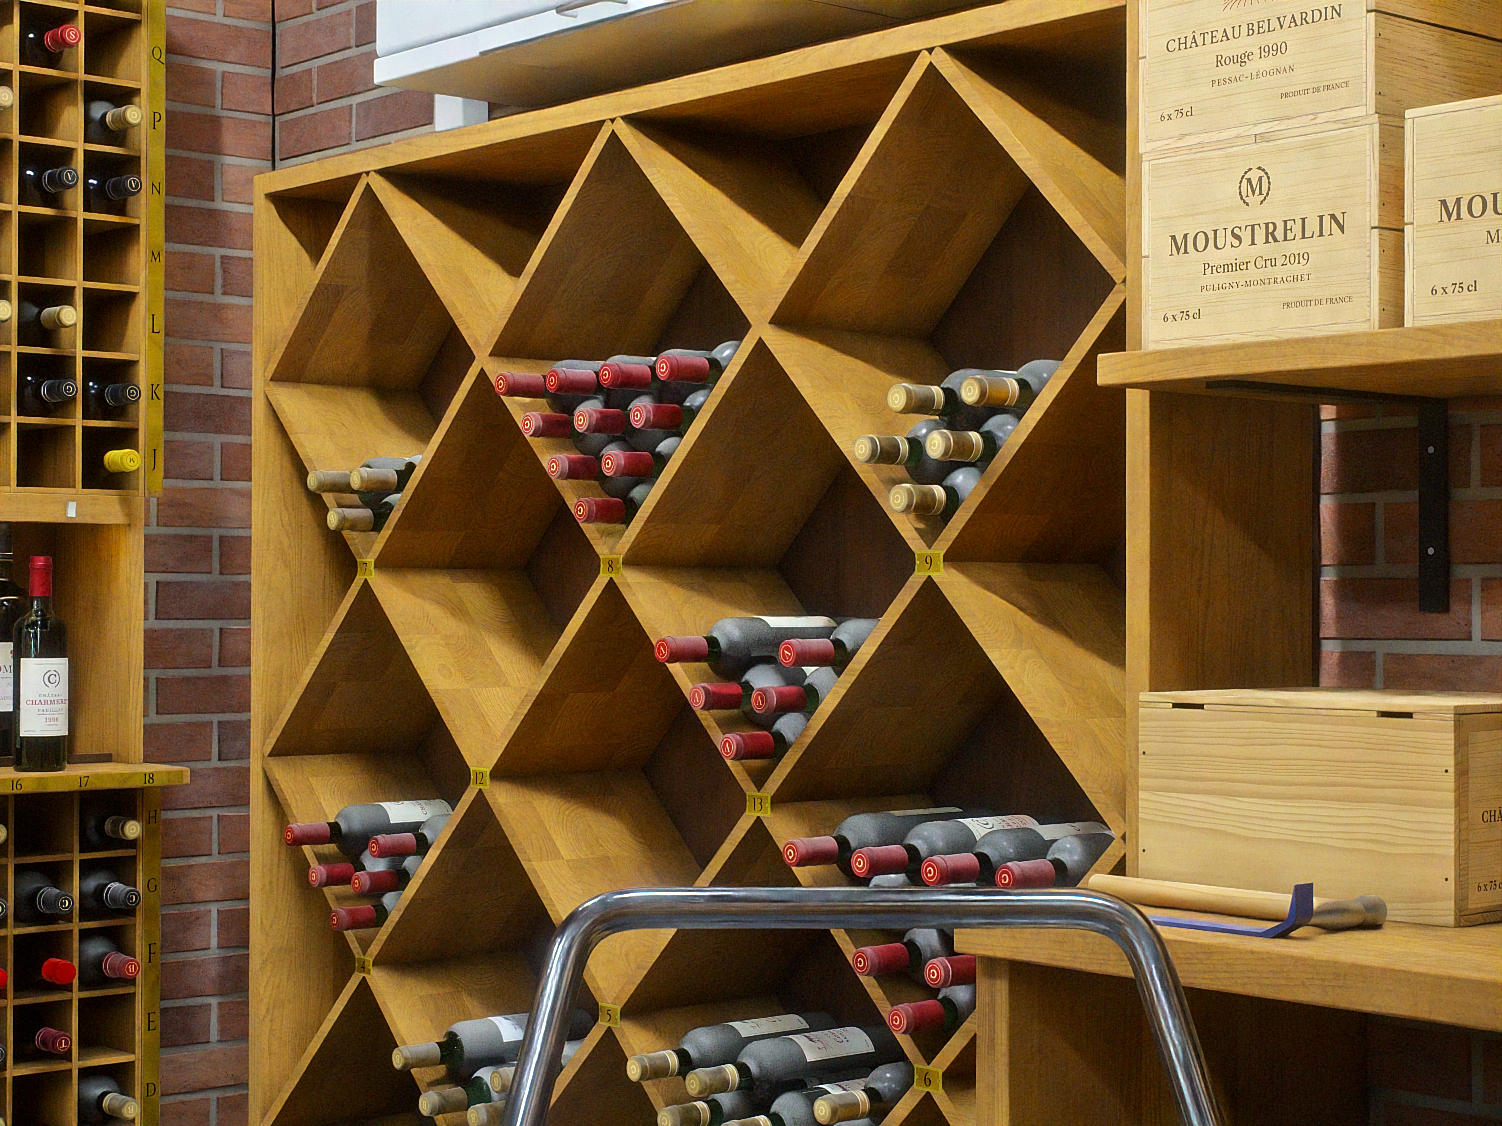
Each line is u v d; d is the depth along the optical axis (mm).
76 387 3678
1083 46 2727
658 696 3384
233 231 4208
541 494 3597
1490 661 2531
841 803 2992
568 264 3283
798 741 2882
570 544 3621
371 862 3591
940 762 3050
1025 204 2981
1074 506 2774
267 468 3753
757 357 2965
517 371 3341
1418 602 2594
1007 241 3002
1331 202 2247
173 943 4126
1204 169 2355
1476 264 2139
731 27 3191
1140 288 2516
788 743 2939
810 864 2823
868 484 2802
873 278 2962
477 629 3548
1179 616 2534
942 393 2726
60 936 3772
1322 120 2255
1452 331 2136
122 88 3826
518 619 3609
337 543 3829
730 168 3178
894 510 2705
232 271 4206
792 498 3203
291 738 3730
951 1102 2699
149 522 4104
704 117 3139
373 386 3856
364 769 3815
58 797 3781
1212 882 2343
